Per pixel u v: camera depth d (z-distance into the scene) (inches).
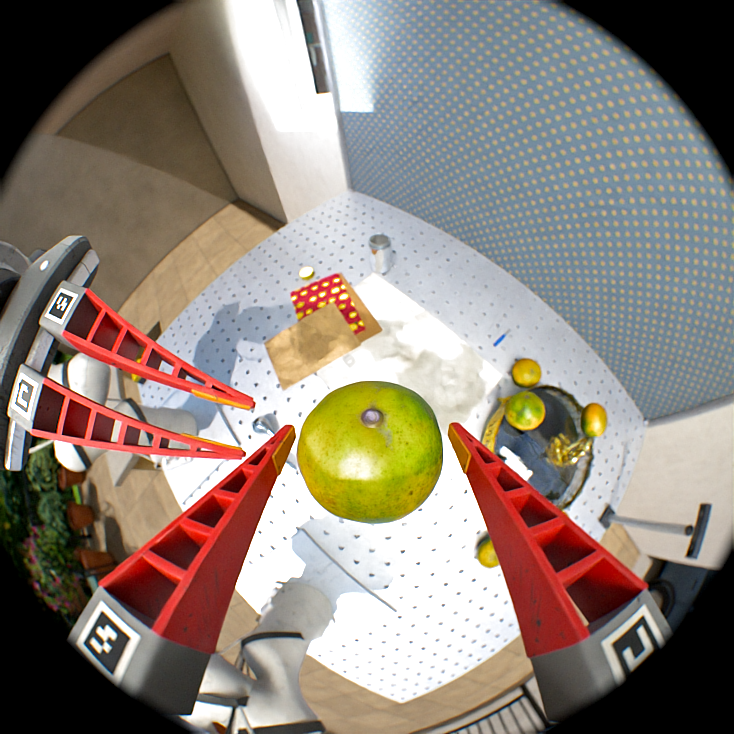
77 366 7.45
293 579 14.31
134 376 22.13
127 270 71.23
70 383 6.75
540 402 12.92
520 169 13.55
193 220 86.25
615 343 16.37
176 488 17.87
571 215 12.91
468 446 3.24
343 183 37.63
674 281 6.55
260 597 13.29
